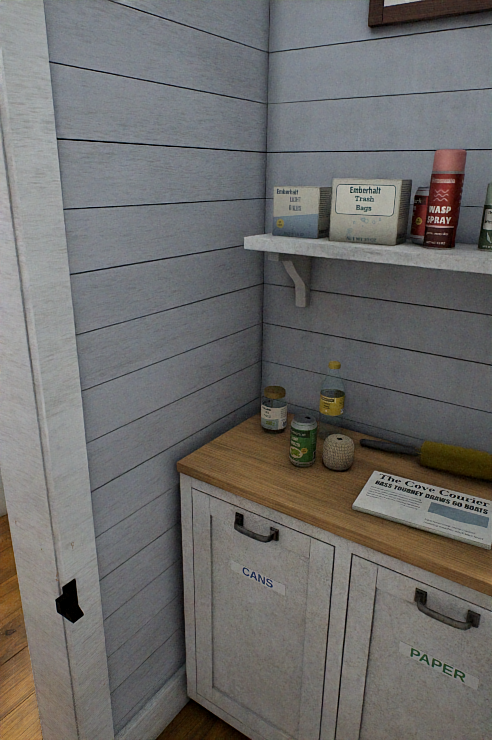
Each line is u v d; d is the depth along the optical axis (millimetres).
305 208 1327
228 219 1428
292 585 1294
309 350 1600
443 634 1091
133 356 1239
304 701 1367
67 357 1062
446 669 1109
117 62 1045
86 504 1183
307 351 1605
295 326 1605
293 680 1381
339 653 1255
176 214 1263
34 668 1378
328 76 1354
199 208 1325
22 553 1244
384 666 1200
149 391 1307
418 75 1238
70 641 1236
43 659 1333
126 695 1476
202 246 1363
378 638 1188
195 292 1375
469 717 1109
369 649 1209
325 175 1427
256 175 1491
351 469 1356
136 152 1128
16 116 882
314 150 1426
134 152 1124
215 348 1494
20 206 919
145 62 1100
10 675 1804
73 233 1041
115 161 1088
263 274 1618
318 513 1179
